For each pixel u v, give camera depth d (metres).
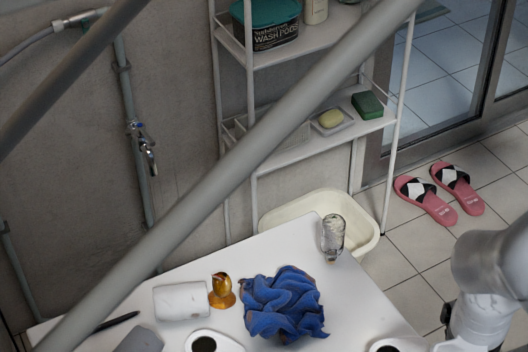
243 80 1.969
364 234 2.308
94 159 1.882
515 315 2.146
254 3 1.719
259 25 1.647
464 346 0.867
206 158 2.085
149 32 1.724
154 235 0.428
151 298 1.183
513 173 2.601
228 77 1.936
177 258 2.298
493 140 2.737
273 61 1.686
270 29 1.673
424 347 1.067
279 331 1.102
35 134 1.741
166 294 1.120
